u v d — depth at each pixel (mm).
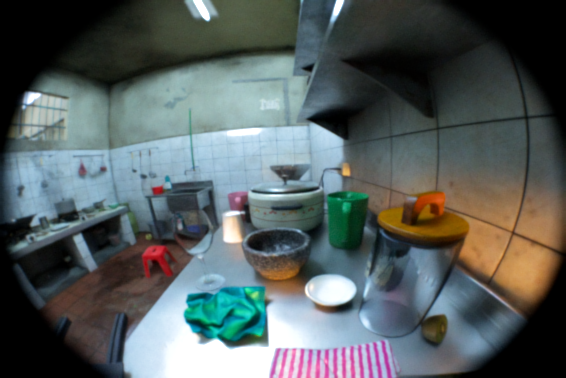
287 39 1593
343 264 449
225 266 461
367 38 196
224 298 284
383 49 222
